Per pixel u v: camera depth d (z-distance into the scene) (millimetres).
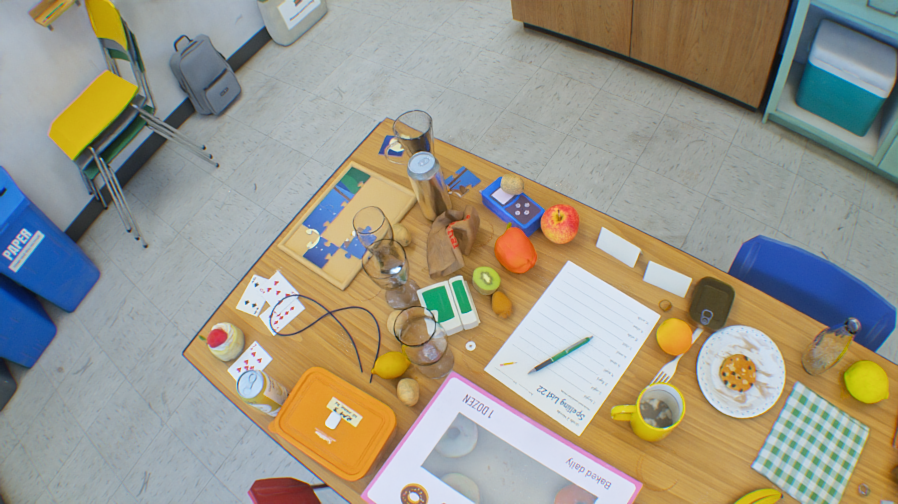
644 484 876
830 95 1829
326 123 2496
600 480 834
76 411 1949
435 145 1330
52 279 2043
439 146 1326
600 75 2377
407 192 1261
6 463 1868
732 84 2030
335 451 933
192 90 2512
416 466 895
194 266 2212
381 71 2616
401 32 2752
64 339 2144
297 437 956
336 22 2904
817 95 1876
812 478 807
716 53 1964
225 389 1095
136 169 2580
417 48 2662
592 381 985
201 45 2438
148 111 2104
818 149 2001
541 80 2414
